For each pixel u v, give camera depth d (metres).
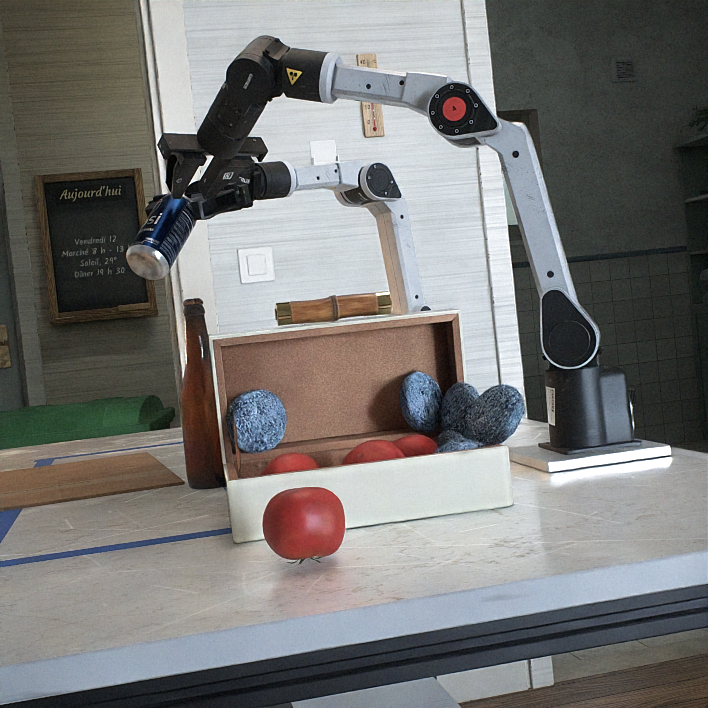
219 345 1.042
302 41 2.494
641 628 0.723
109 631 0.677
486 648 0.702
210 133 1.308
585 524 0.843
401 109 2.550
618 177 6.366
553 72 6.265
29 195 3.576
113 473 1.478
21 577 0.871
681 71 6.452
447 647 0.703
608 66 6.344
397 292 1.814
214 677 0.664
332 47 2.510
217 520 1.039
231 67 1.229
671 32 6.434
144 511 1.143
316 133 2.504
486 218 2.587
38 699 0.642
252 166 1.607
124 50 3.641
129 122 3.647
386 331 1.073
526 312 6.232
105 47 3.627
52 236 3.583
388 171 1.753
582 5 6.302
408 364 1.079
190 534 0.979
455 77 2.579
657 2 6.411
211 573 0.811
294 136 2.492
